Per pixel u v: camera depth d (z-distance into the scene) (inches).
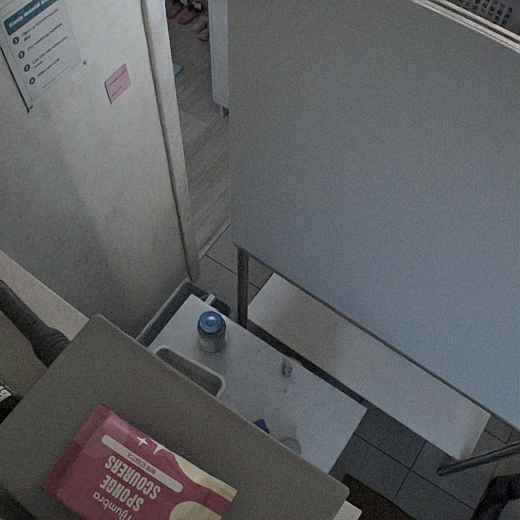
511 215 32.04
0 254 28.58
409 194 37.00
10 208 45.46
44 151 45.46
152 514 15.16
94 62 44.71
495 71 25.47
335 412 54.27
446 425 77.07
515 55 24.05
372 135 34.98
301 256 54.35
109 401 20.18
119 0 42.89
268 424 53.69
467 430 76.63
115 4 42.76
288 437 51.72
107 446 16.13
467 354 47.78
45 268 55.18
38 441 19.36
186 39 130.93
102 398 20.23
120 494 15.43
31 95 40.25
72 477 15.64
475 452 83.38
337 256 49.81
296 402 54.79
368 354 82.61
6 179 43.10
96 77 46.06
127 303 78.49
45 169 46.88
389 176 36.96
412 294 46.38
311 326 84.86
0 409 22.33
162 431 19.66
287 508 18.34
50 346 24.28
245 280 71.49
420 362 55.05
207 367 53.16
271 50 34.83
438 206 35.95
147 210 68.50
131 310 81.15
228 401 54.83
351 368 81.53
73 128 47.22
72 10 38.90
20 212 46.95
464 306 42.59
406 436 84.93
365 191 39.96
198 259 100.59
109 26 43.72
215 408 20.10
